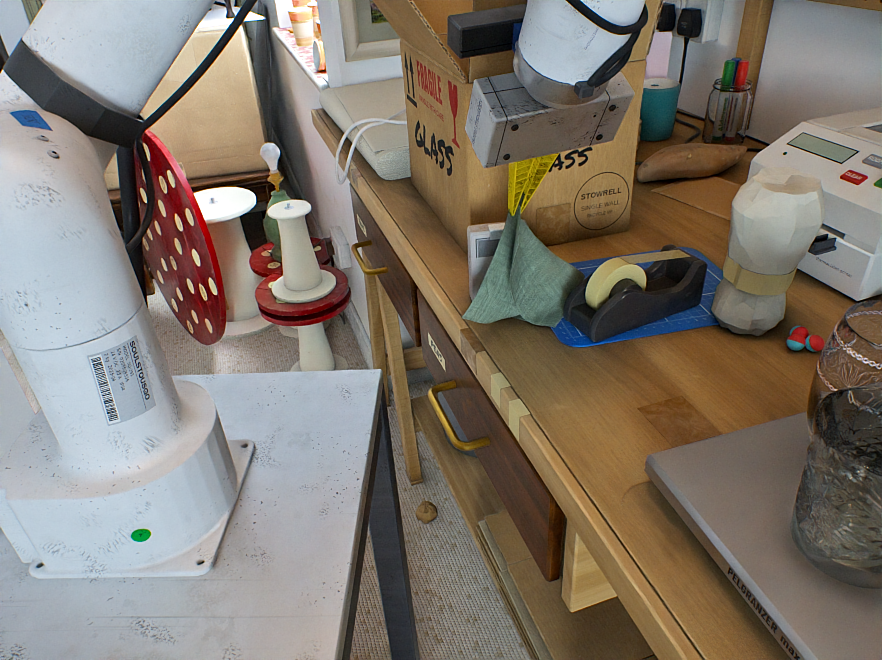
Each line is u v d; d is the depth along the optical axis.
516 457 0.655
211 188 2.516
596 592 0.638
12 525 0.447
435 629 1.388
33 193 0.339
